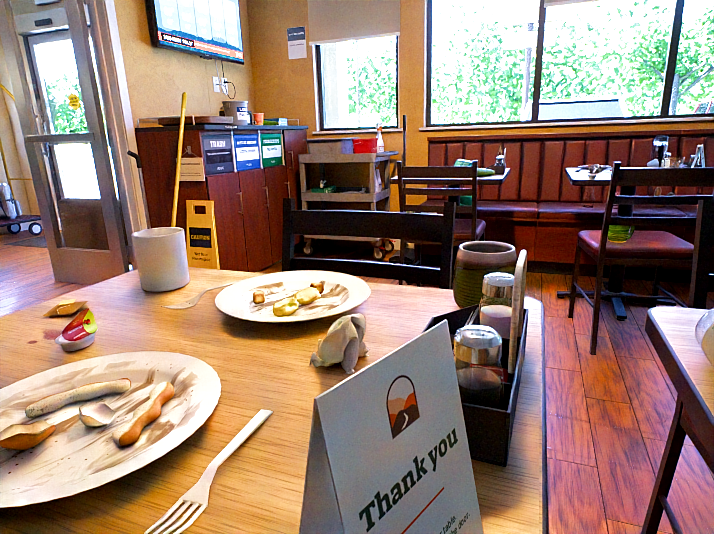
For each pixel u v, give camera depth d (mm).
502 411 339
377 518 204
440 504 240
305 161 3670
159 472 358
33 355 564
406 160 3848
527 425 400
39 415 435
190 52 3251
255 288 742
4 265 3982
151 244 756
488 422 346
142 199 3053
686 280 2966
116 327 641
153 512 320
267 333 605
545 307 2649
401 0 3530
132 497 334
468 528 259
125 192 3012
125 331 627
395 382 218
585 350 2125
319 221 1079
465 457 260
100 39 2761
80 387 459
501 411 340
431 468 236
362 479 198
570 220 3038
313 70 3923
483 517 307
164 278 777
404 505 218
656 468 1382
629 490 1302
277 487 339
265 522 308
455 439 254
